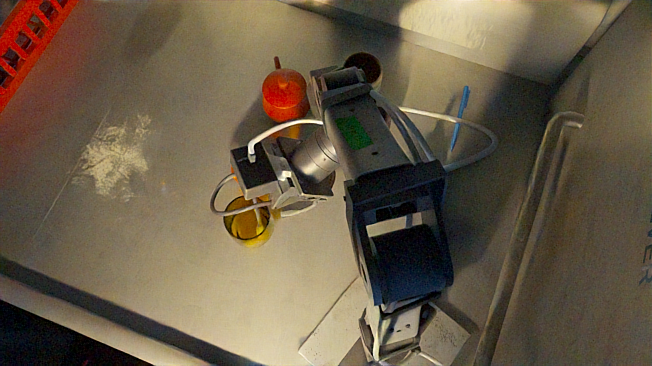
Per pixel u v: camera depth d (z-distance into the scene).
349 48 1.012
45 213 0.904
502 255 0.868
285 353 0.819
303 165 0.706
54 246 0.884
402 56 1.005
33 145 0.949
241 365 0.814
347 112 0.554
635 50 0.623
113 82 0.993
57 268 0.870
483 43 0.938
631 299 0.430
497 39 0.914
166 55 1.012
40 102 0.980
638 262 0.440
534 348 0.601
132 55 1.013
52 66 1.007
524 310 0.683
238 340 0.827
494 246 0.873
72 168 0.933
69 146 0.948
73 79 0.996
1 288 0.830
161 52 1.015
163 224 0.894
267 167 0.670
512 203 0.899
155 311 0.844
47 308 0.819
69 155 0.941
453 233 0.882
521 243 0.688
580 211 0.611
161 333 0.832
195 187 0.917
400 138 0.945
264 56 1.009
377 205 0.444
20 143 0.951
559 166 0.755
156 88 0.987
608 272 0.487
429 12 0.916
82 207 0.907
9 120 0.968
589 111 0.710
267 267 0.866
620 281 0.459
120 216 0.900
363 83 0.592
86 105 0.976
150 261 0.872
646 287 0.414
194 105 0.974
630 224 0.478
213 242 0.882
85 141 0.951
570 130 0.765
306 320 0.836
